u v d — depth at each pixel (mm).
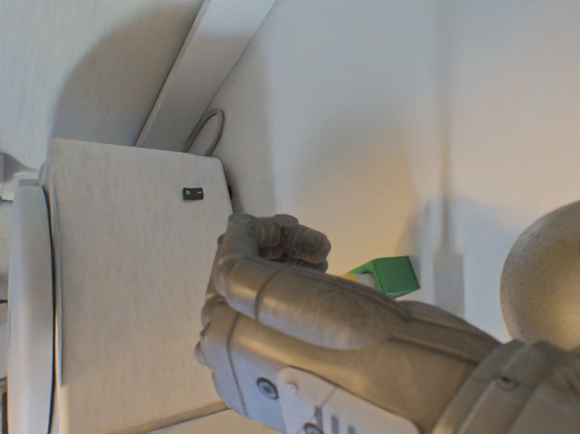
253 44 440
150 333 337
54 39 405
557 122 202
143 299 346
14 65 421
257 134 431
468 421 81
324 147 344
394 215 283
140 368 322
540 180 208
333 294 108
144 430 319
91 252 340
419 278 266
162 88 497
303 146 367
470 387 87
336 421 104
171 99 498
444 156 252
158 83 493
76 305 316
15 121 493
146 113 537
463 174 242
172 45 447
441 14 256
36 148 547
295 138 377
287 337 113
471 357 94
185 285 372
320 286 111
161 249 375
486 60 232
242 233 142
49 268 317
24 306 301
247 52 451
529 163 212
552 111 204
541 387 78
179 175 421
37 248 320
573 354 85
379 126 295
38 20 382
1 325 832
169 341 343
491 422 79
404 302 112
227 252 130
